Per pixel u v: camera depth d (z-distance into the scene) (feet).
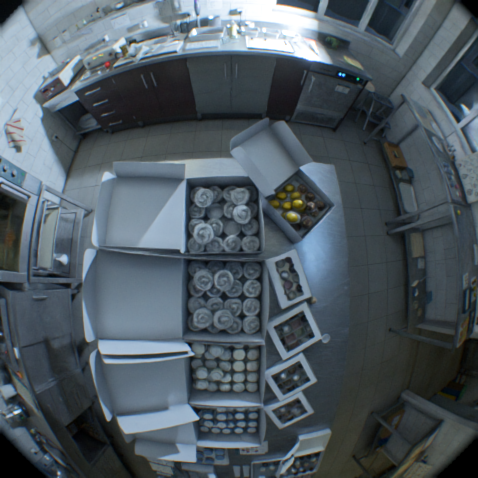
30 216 2.447
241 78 4.179
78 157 5.659
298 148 1.803
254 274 1.923
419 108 3.226
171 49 3.071
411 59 3.004
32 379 1.380
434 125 3.128
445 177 2.688
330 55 3.443
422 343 4.358
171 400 1.282
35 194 2.567
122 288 1.349
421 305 4.272
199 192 1.952
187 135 5.893
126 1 1.652
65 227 4.522
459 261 2.254
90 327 1.025
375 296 4.863
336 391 1.712
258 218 2.148
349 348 4.467
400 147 5.674
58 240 4.405
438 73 2.380
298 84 4.270
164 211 1.796
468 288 1.964
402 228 4.570
